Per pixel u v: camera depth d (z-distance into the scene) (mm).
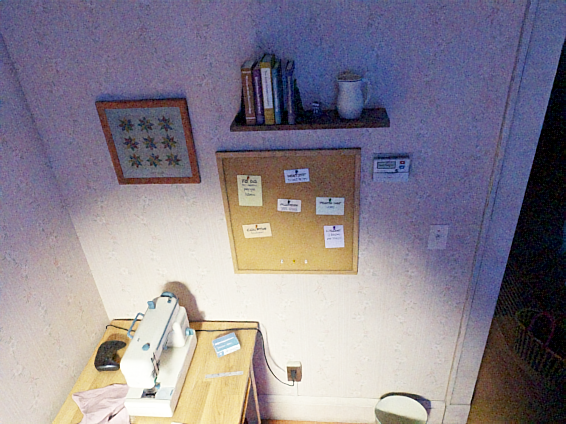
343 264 1759
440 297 1824
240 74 1405
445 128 1441
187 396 1652
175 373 1644
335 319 1942
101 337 1996
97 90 1474
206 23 1332
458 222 1626
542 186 4331
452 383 2060
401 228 1661
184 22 1336
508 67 1324
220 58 1383
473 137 1449
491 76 1342
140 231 1775
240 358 1792
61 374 1698
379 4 1264
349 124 1317
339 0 1267
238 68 1395
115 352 1841
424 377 2094
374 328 1951
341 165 1529
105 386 1714
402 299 1847
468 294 1771
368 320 1928
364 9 1274
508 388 2418
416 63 1341
